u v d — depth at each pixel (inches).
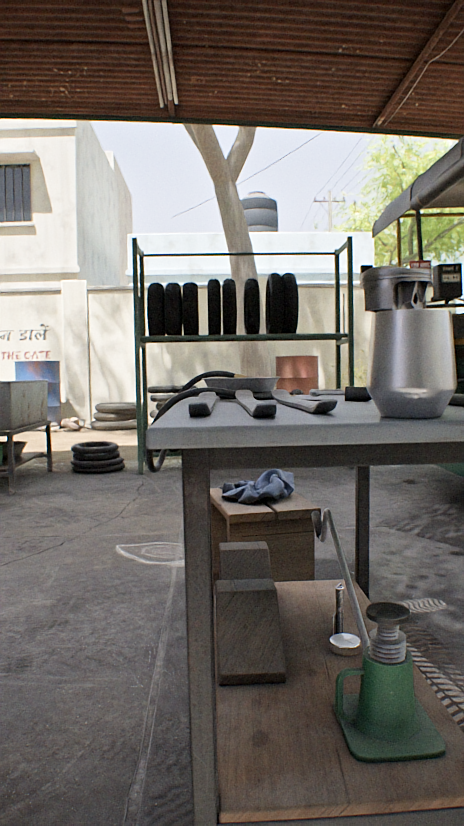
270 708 29.56
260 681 31.89
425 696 30.19
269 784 23.79
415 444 21.54
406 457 21.56
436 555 78.12
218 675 31.80
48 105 157.83
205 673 21.73
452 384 21.23
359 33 120.31
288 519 58.55
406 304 27.54
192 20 118.02
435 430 20.25
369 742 25.98
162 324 148.62
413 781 23.65
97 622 58.82
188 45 127.37
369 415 23.68
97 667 49.46
